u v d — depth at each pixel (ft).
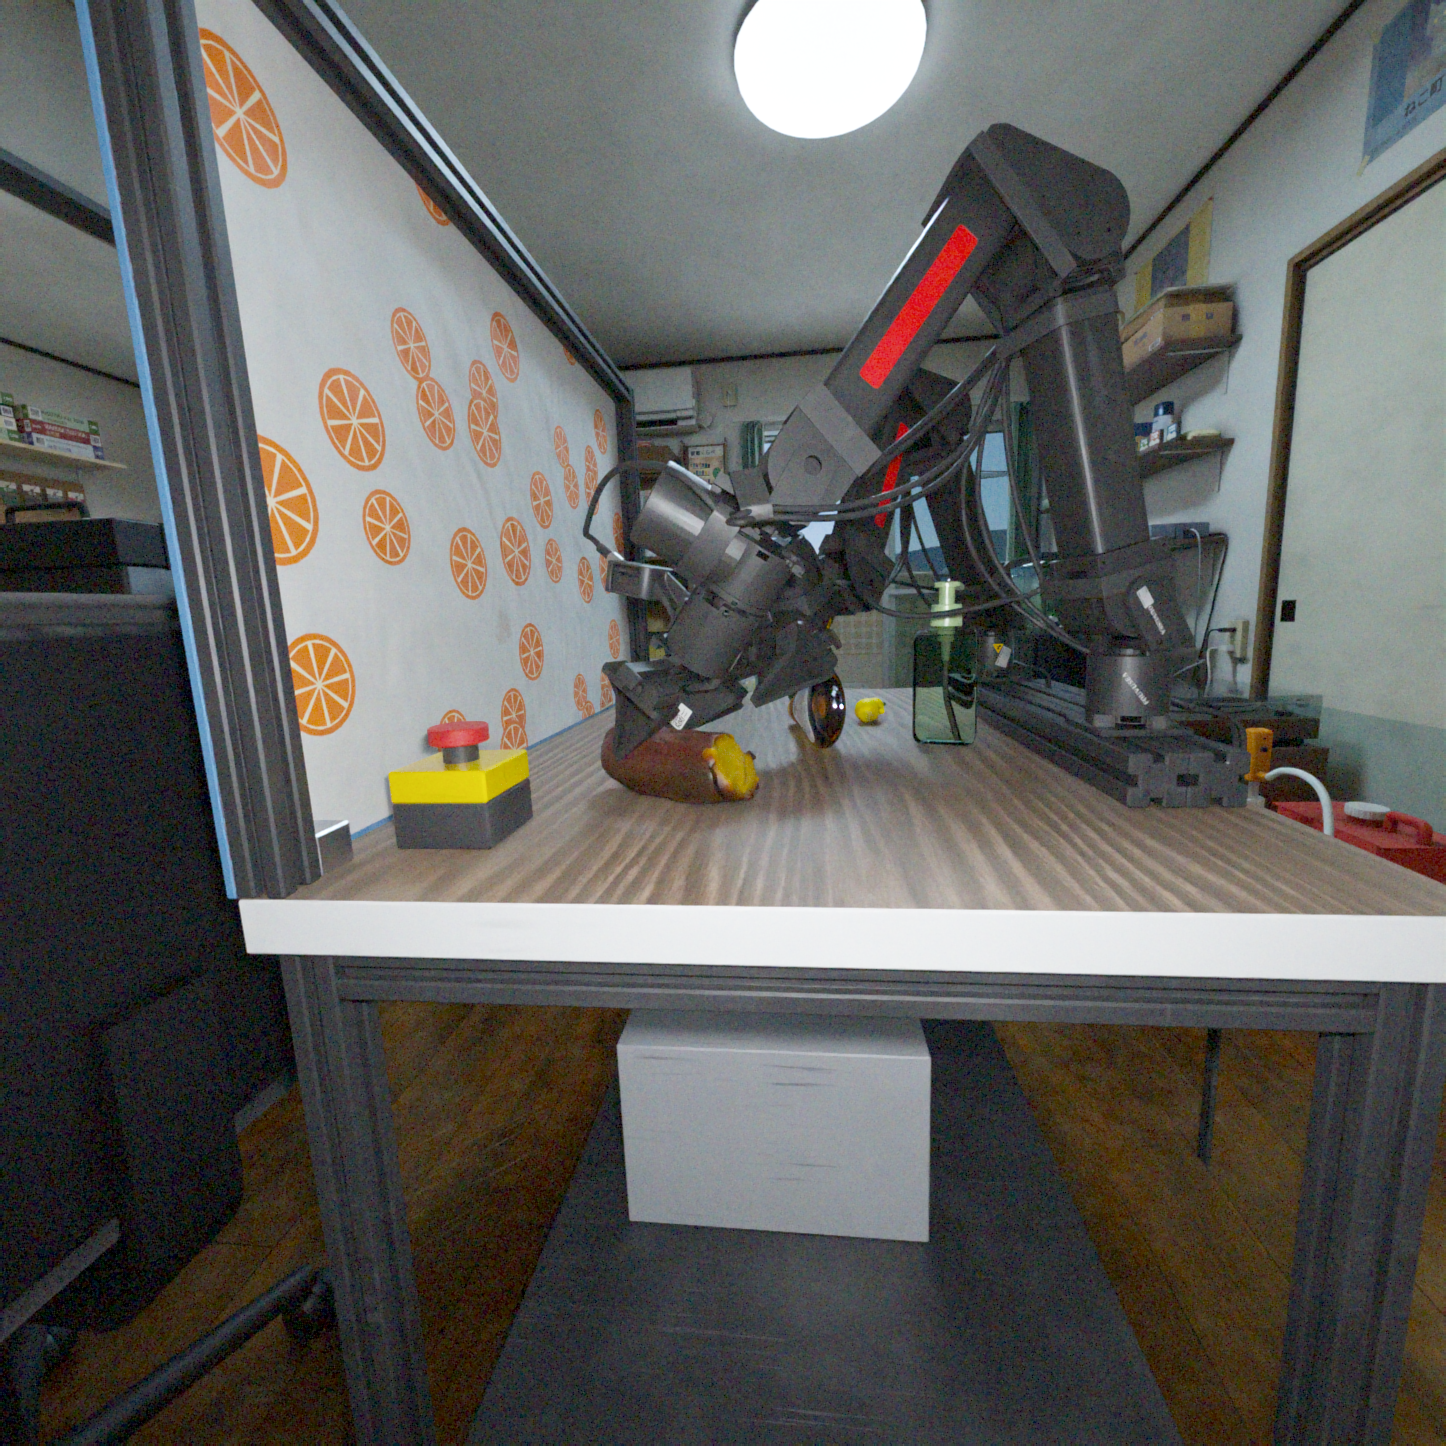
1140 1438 1.589
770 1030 2.153
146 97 0.967
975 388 11.765
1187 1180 3.105
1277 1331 2.456
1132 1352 1.771
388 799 1.608
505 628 2.261
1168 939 0.999
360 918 1.153
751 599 1.481
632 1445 1.613
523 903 1.117
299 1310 2.528
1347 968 0.976
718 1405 1.688
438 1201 3.147
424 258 1.814
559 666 2.754
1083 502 1.567
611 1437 1.630
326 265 1.434
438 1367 2.444
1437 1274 2.637
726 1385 1.731
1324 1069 1.125
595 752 2.341
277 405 1.291
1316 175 5.724
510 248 2.147
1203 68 5.897
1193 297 6.884
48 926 1.234
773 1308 1.918
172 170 0.984
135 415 12.281
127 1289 1.424
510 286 2.341
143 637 1.366
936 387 2.355
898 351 1.428
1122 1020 1.061
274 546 1.276
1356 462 5.448
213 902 1.569
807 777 1.877
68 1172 1.300
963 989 1.110
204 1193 1.524
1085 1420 1.628
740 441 12.366
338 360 1.465
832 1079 2.040
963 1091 2.743
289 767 1.189
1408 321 4.959
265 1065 1.757
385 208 1.645
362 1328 1.374
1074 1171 3.177
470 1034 4.416
